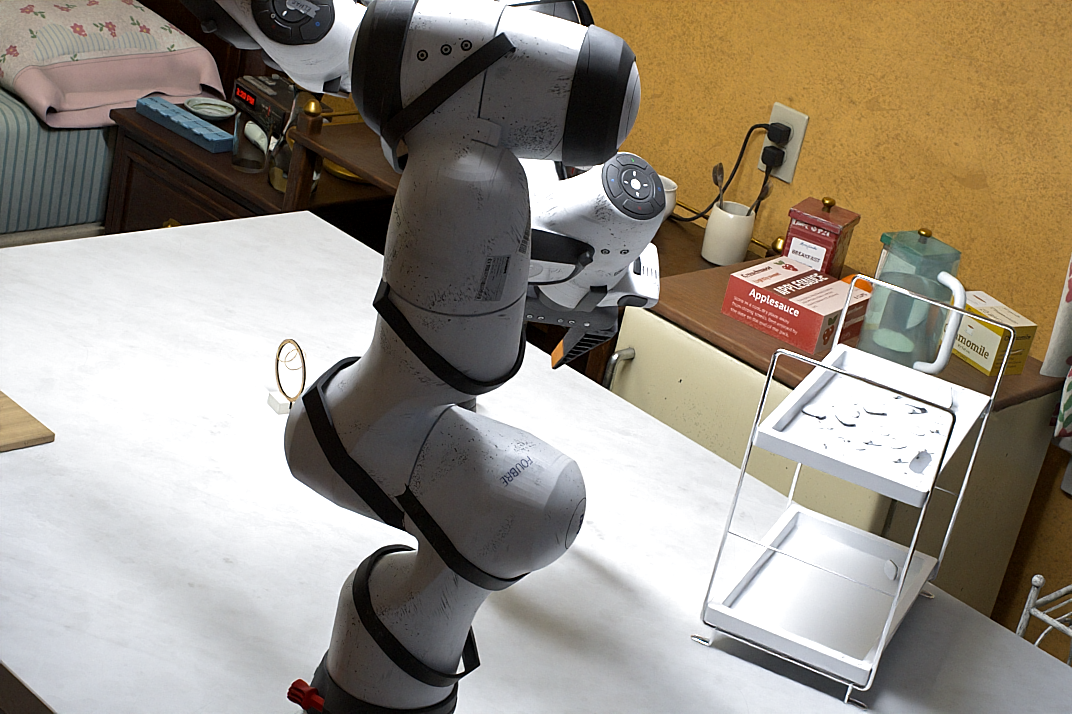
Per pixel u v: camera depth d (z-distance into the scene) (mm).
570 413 2682
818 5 3204
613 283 2003
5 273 2712
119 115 3769
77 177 3887
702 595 2310
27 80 3753
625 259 1948
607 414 2703
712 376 2801
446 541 1627
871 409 2265
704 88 3381
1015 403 2813
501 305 1529
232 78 4132
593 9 3520
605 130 1510
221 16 1792
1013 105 2998
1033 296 3022
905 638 2317
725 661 2189
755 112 3318
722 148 3374
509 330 1554
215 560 2159
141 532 2180
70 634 1978
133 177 3790
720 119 3368
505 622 2167
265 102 3846
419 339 1536
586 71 1500
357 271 2975
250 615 2076
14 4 3902
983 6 3007
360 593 1686
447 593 1653
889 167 3159
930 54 3080
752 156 3335
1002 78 3003
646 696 2092
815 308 2776
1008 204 3027
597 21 3518
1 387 2414
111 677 1927
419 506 1627
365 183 3693
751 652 2217
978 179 3056
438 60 1506
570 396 2731
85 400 2429
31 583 2045
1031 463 2941
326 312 2816
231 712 1916
